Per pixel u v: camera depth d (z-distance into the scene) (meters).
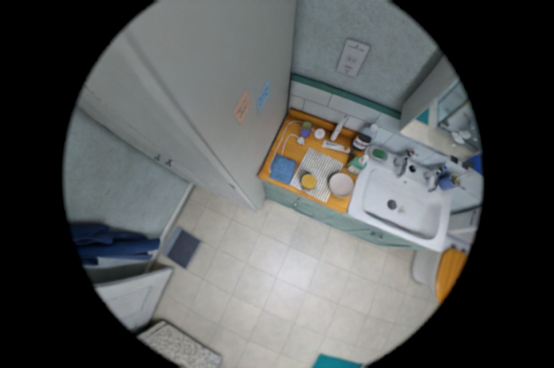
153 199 1.374
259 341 1.432
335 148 1.025
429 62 0.522
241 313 1.507
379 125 0.892
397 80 0.649
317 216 1.428
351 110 0.888
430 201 1.018
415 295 1.500
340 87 0.807
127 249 1.039
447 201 0.937
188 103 0.308
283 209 1.777
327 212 1.152
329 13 0.540
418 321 1.414
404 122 0.649
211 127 0.409
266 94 0.656
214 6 0.256
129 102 0.322
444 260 1.179
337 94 0.832
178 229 1.714
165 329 1.341
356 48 0.603
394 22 0.470
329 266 1.615
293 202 1.320
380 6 0.445
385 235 1.070
